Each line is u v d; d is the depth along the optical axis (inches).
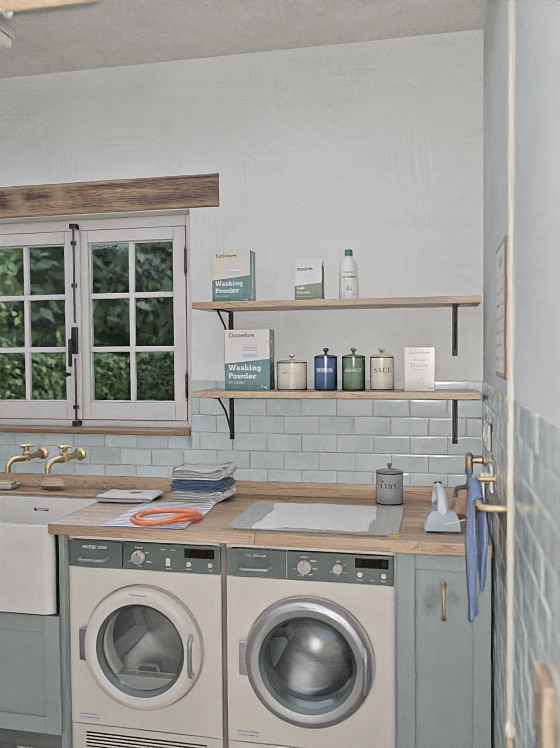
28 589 101.85
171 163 122.04
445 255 112.63
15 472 130.25
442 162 112.29
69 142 126.04
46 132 126.95
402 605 91.03
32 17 105.43
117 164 124.20
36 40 113.15
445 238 112.55
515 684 64.42
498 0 83.51
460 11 104.55
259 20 106.91
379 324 115.22
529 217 55.65
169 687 99.14
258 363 112.81
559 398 42.05
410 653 91.00
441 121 112.12
